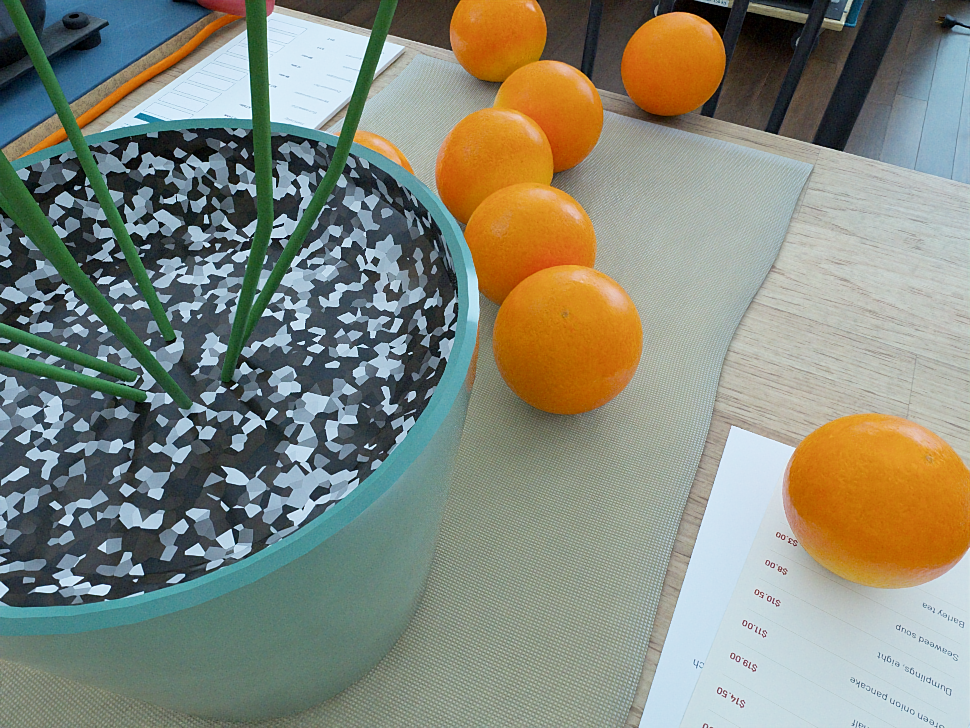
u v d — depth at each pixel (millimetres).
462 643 312
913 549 283
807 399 398
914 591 329
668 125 562
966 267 464
